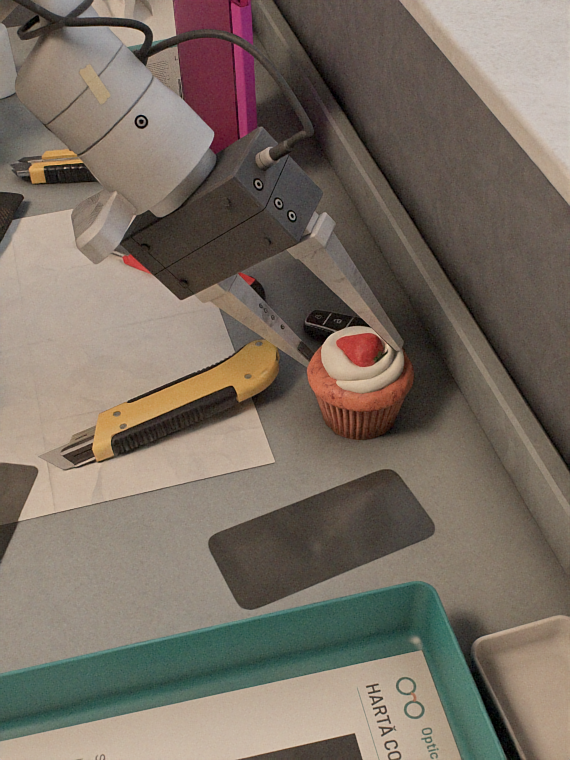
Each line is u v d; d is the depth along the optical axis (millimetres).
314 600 669
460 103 739
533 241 671
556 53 680
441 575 680
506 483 733
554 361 678
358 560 689
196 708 613
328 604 609
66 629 659
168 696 620
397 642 642
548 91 646
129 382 815
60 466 753
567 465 693
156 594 676
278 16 1147
